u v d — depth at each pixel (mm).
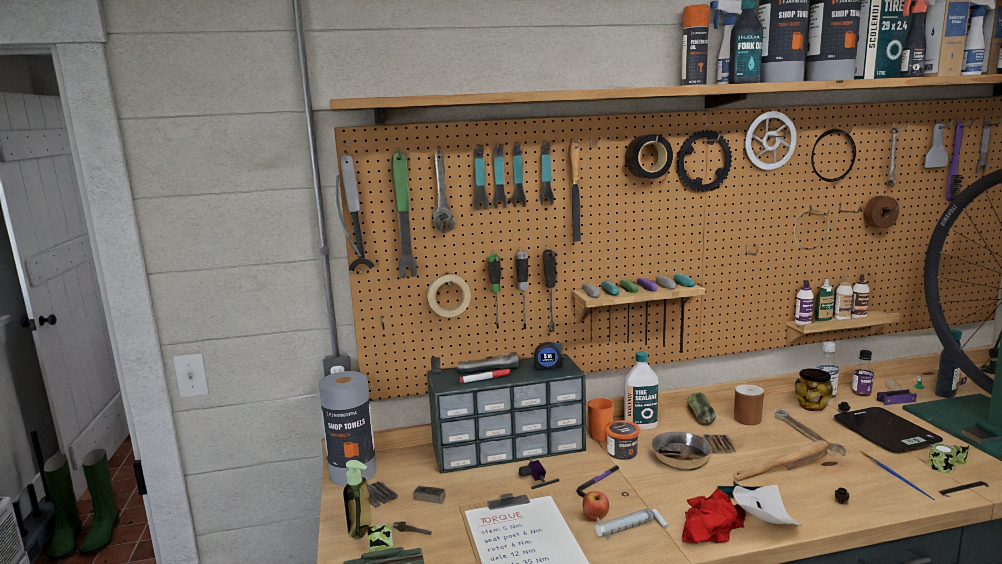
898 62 1794
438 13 1603
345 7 1554
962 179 2035
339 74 1587
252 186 1605
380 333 1742
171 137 1539
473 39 1636
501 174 1695
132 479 3506
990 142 2024
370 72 1601
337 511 1556
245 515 1808
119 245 1554
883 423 1824
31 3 1396
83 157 1492
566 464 1718
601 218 1801
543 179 1723
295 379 1746
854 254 2014
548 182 1728
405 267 1683
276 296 1682
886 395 1981
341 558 1389
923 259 2076
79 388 3430
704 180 1842
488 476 1678
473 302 1779
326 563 1376
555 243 1789
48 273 3179
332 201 1655
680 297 1900
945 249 2085
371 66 1598
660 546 1384
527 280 1765
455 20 1615
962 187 2042
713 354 1989
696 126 1797
